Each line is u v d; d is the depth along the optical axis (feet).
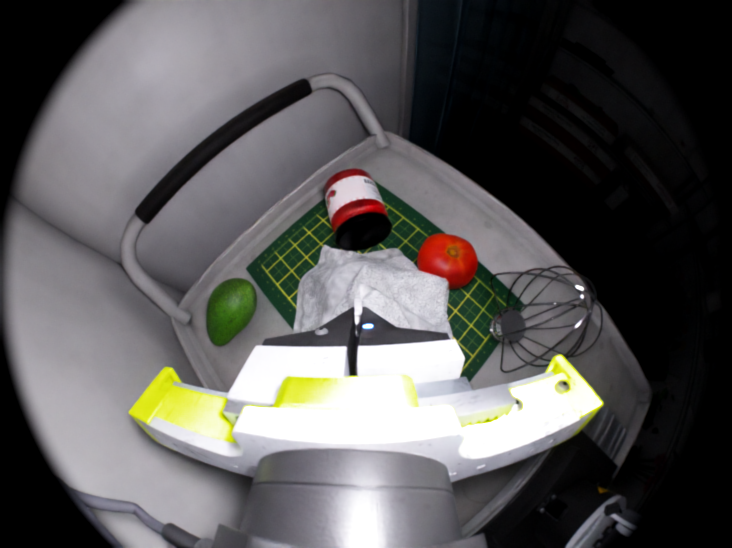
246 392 0.194
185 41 0.328
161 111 0.484
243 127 0.712
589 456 0.412
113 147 0.400
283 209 0.970
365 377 0.170
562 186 4.194
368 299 0.468
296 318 0.816
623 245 3.554
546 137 3.684
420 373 0.238
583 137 2.847
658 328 1.833
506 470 0.578
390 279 0.659
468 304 0.807
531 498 0.403
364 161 1.081
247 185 1.134
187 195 0.865
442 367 0.235
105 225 0.546
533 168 4.391
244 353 0.806
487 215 0.938
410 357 0.243
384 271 0.673
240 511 0.382
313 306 0.782
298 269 0.895
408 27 0.845
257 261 0.921
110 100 0.263
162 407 0.183
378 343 0.282
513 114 4.016
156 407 0.175
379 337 0.294
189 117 0.606
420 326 0.525
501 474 0.575
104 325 0.441
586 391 0.169
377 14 0.702
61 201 0.280
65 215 0.324
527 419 0.171
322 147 1.348
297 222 0.970
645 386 0.499
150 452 0.312
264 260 0.920
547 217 3.909
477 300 0.809
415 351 0.251
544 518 0.310
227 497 0.400
